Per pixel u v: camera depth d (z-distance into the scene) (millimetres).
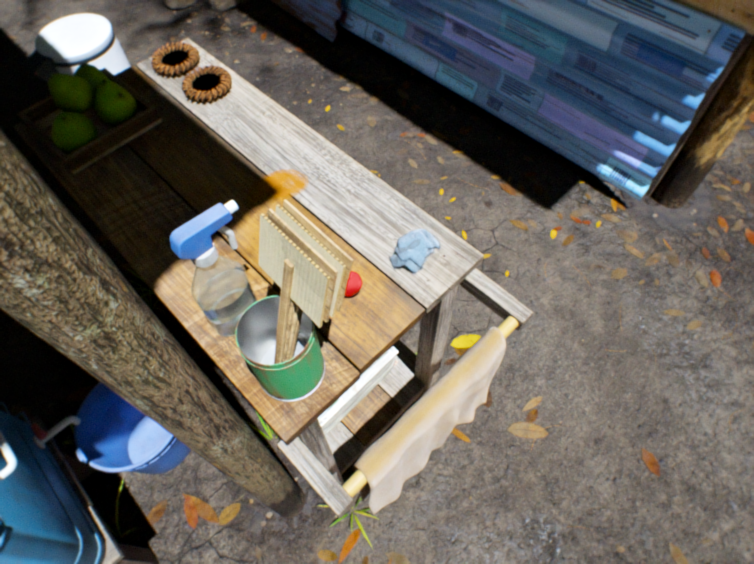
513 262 1709
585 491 1317
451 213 1830
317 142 986
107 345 425
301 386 675
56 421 1451
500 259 1717
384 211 888
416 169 1952
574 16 1563
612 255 1715
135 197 920
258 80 2271
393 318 774
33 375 1529
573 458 1362
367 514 1254
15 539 762
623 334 1556
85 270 371
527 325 1581
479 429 1411
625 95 1594
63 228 346
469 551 1249
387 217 881
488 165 1954
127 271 1724
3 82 2314
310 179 934
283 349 657
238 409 1458
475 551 1249
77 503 1031
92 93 964
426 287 802
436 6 1920
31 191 315
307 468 718
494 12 1757
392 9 2084
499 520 1285
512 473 1346
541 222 1799
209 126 1021
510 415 1430
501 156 1979
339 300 570
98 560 981
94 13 2608
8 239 307
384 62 2320
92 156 959
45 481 980
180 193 923
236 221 885
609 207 1828
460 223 1805
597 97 1666
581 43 1602
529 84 1819
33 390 1503
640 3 1414
